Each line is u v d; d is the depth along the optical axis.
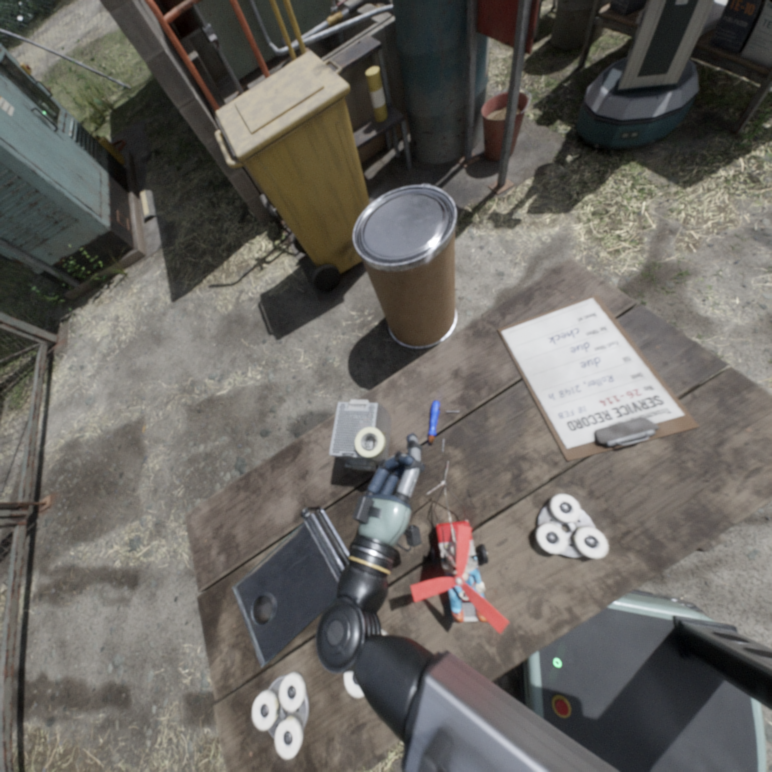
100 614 1.558
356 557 0.354
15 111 2.221
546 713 0.819
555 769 0.201
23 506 1.856
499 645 0.482
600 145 1.779
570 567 0.494
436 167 2.163
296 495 0.667
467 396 0.647
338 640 0.303
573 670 0.836
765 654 0.632
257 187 2.248
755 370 1.200
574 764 0.212
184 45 2.797
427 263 1.080
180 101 1.739
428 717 0.240
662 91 1.538
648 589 1.046
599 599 0.471
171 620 1.448
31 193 2.168
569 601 0.479
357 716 0.496
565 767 0.206
